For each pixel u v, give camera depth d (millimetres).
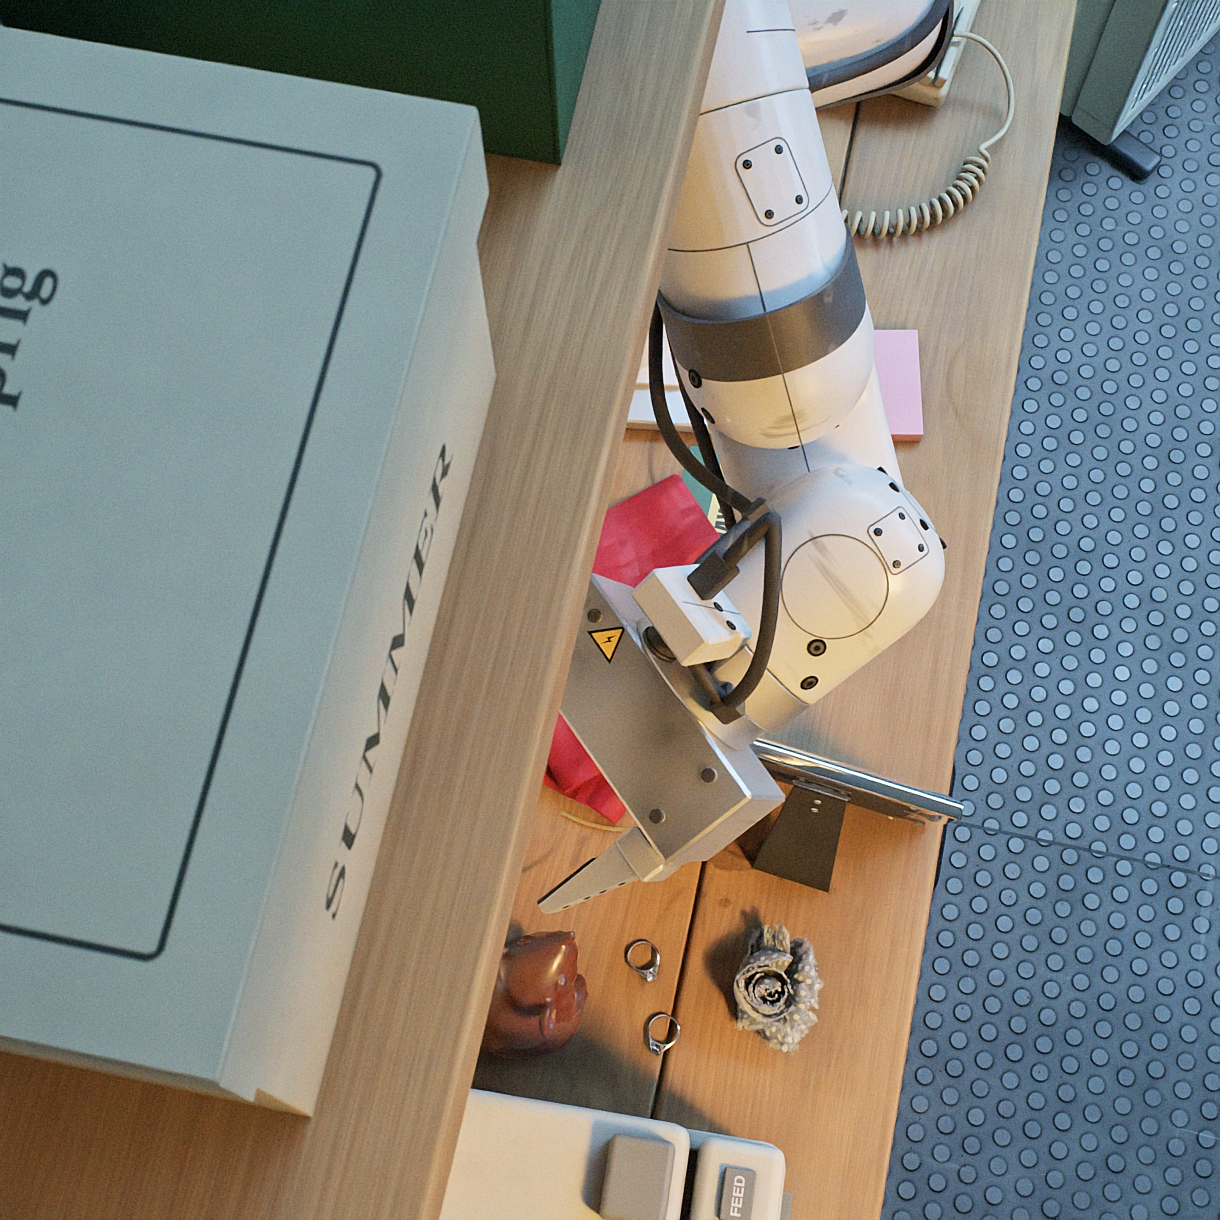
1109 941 2031
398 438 379
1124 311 2282
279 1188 438
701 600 723
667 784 785
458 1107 452
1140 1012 2006
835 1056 1118
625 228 521
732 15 728
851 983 1132
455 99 508
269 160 391
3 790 348
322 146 392
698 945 1141
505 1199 960
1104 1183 1949
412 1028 450
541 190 526
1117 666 2133
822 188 753
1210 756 2097
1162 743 2103
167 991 335
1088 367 2258
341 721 376
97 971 336
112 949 337
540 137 517
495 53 485
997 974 2022
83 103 397
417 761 472
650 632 732
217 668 355
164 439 371
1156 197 2333
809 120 752
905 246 1298
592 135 531
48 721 352
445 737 474
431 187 388
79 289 382
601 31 543
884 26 825
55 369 376
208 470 368
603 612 803
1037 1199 1945
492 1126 972
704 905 1149
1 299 382
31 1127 444
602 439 500
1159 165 2348
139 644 357
